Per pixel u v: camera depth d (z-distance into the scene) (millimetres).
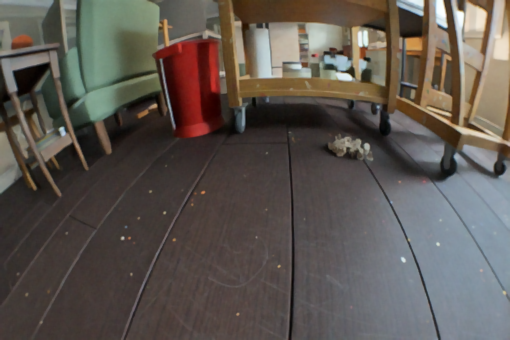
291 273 228
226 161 474
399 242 213
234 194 360
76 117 492
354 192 332
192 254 244
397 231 232
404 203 280
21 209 294
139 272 206
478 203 203
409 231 223
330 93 516
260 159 469
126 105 708
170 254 242
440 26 484
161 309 161
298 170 414
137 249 244
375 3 287
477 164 341
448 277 123
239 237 271
